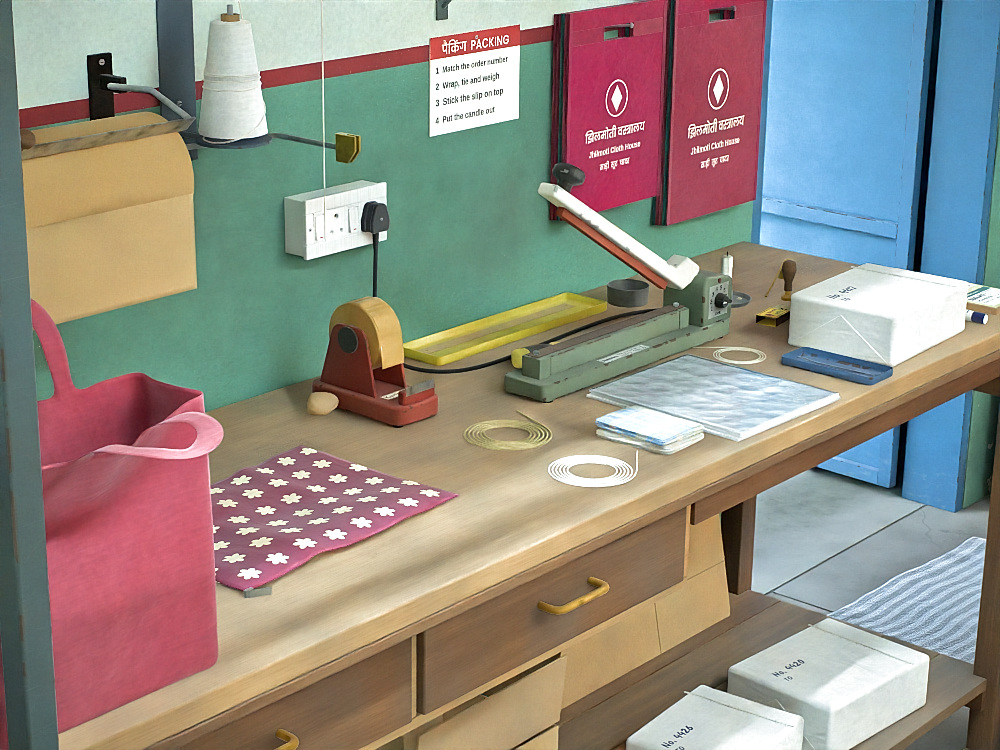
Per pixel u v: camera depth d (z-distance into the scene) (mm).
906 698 3393
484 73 3073
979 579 4351
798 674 3342
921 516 4716
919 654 3420
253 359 2827
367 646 2138
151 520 1915
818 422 2794
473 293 3172
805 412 2782
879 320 2992
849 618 4142
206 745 2008
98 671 1892
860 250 4733
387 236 2987
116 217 2319
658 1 3322
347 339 2746
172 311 2689
